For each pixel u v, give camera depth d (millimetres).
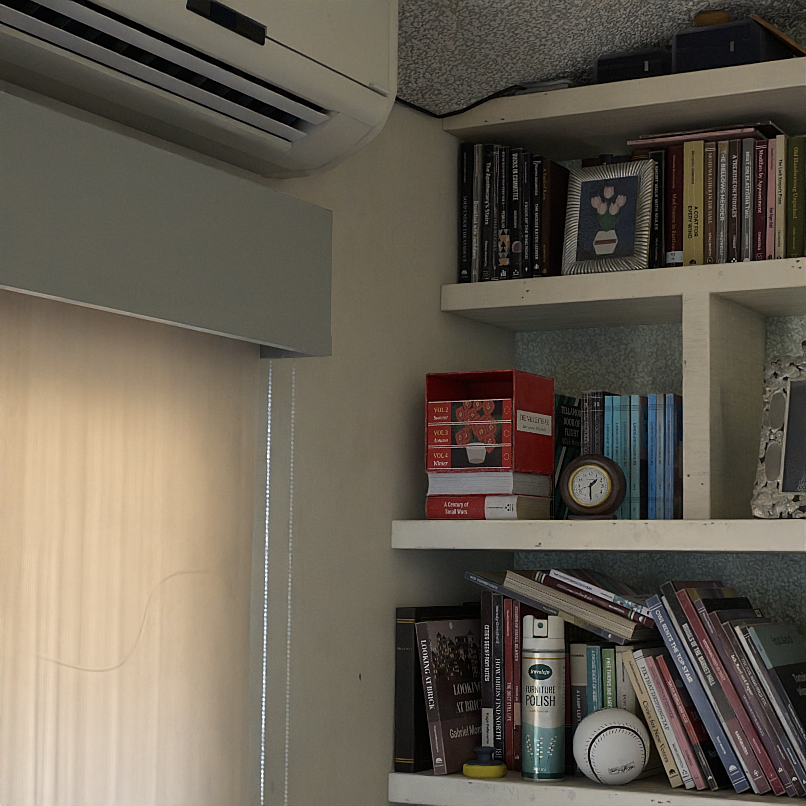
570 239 2809
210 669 2212
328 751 2530
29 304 1935
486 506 2658
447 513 2689
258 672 2375
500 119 2867
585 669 2677
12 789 1885
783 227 2715
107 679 2033
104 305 1897
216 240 2094
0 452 1885
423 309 2840
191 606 2181
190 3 1923
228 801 2238
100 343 2043
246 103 2166
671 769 2539
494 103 2875
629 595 2680
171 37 1945
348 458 2610
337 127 2283
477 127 2898
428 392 2730
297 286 2254
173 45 2035
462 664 2767
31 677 1917
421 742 2705
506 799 2581
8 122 1772
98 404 2035
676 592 2551
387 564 2704
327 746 2528
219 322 2091
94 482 2022
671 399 2695
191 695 2175
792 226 2712
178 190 2029
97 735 2013
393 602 2717
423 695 2717
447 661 2724
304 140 2277
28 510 1923
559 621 2617
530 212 2879
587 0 2630
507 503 2642
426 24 2561
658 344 3016
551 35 2713
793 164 2720
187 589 2175
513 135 2949
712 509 2642
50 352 1963
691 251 2787
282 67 2103
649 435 2707
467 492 2680
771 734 2467
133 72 1971
